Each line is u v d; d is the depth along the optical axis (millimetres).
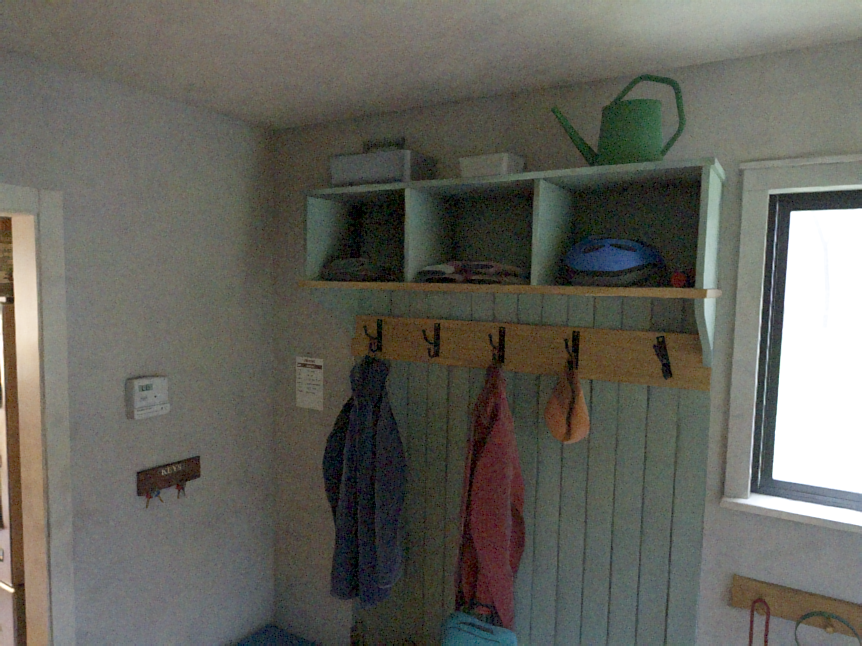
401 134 2088
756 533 1592
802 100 1482
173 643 2141
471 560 1867
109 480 1901
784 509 1520
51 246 1699
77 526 1823
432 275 1738
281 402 2463
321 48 1542
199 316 2152
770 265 1586
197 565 2209
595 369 1747
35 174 1665
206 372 2192
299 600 2477
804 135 1485
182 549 2150
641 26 1373
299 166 2337
